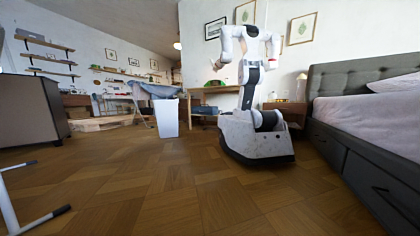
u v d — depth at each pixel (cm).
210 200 53.3
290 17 146.9
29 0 208.9
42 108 106.6
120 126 208.2
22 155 97.8
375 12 115.5
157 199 53.9
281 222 43.6
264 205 50.7
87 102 260.3
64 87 257.3
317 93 134.4
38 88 103.7
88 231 40.6
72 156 96.0
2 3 193.0
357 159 50.9
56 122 114.9
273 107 136.4
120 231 40.6
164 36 324.8
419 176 29.5
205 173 73.3
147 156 96.0
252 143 74.2
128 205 50.8
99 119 217.6
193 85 230.5
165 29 293.2
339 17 127.4
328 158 76.0
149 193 57.4
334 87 125.5
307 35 140.8
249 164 73.0
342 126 71.6
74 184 63.6
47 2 213.1
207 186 62.1
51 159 91.1
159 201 52.8
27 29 213.9
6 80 93.2
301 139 138.6
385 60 106.3
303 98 155.5
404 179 32.7
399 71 103.7
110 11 234.5
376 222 43.6
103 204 51.3
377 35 117.4
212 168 78.8
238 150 80.7
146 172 74.4
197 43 209.4
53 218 45.1
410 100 37.9
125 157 94.3
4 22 195.7
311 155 97.6
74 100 243.2
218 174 72.3
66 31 252.7
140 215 46.3
